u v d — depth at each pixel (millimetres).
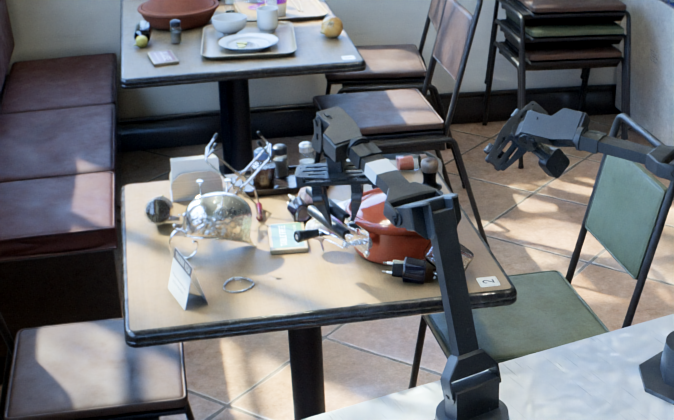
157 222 2494
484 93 5285
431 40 5102
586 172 4870
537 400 2234
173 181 2619
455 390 1983
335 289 2305
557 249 4216
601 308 3847
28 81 4286
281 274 2351
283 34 3867
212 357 3469
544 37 4661
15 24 4497
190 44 3758
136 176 4654
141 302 2226
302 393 2691
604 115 5511
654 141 2655
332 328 3652
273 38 3754
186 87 4860
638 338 2457
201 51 3626
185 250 2428
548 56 4690
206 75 3498
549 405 2221
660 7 4847
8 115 3969
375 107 4028
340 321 2246
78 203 3307
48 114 3992
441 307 2302
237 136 3951
